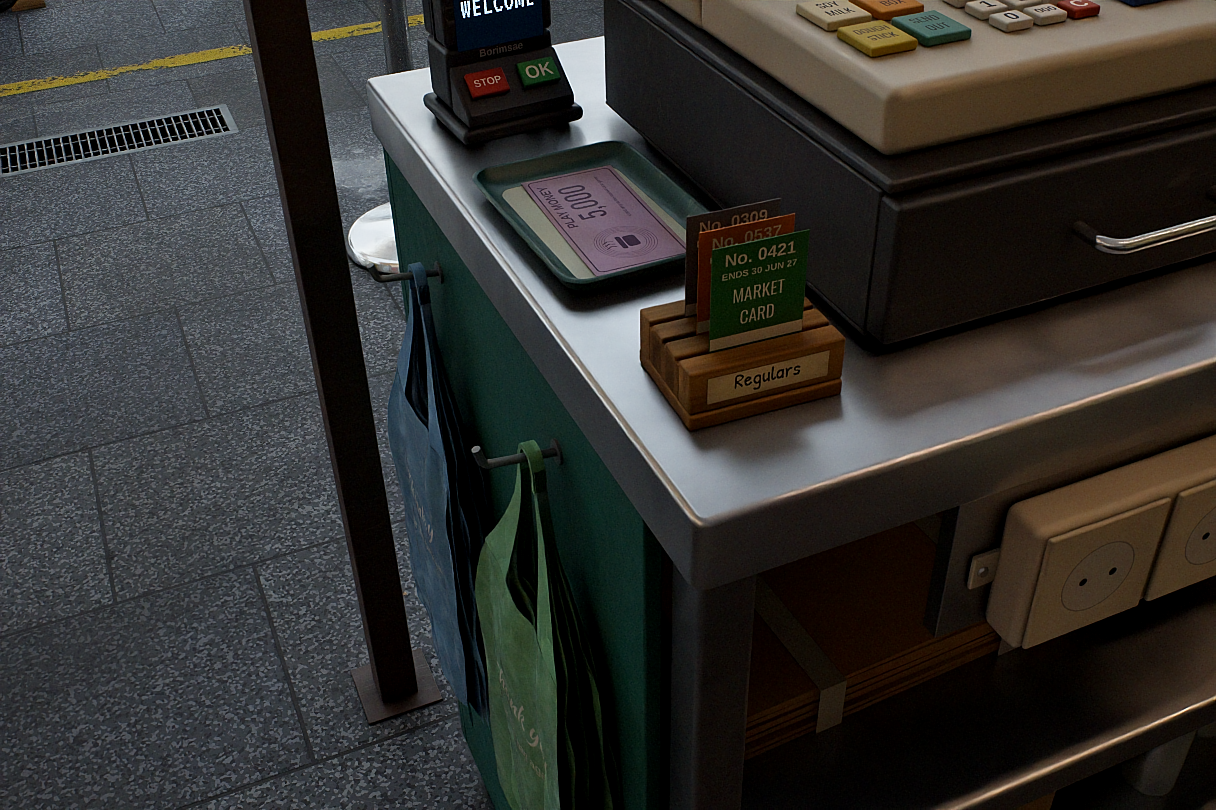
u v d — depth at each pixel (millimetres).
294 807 1545
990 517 698
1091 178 698
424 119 991
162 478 2062
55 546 1936
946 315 711
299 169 1219
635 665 774
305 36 1151
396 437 1163
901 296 688
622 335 737
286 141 1198
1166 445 730
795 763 975
